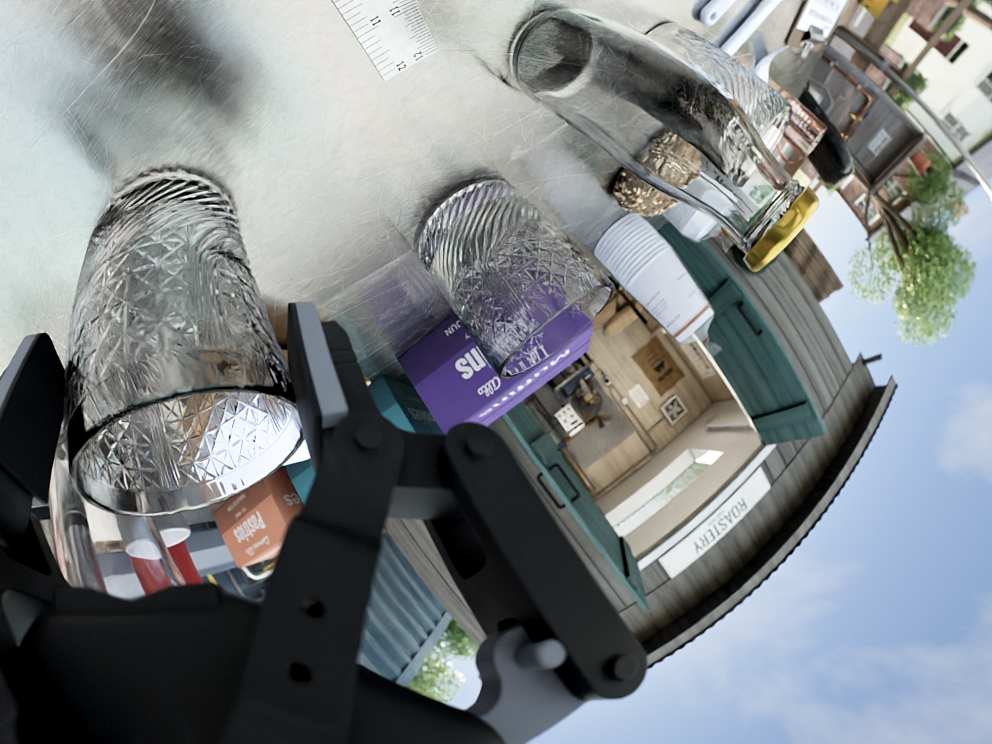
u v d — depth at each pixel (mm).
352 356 75
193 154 75
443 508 64
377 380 337
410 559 2016
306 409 63
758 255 89
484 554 65
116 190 57
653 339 4948
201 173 83
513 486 58
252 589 1823
